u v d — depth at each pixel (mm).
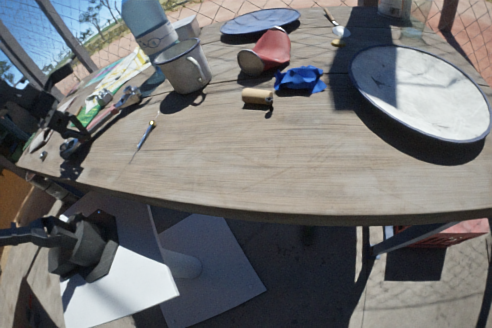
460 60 216
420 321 428
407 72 229
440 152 153
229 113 275
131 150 295
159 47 376
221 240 905
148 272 338
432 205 130
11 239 202
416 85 210
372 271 639
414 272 562
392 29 323
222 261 842
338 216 161
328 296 640
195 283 804
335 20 399
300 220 188
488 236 461
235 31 468
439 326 372
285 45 309
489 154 124
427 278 521
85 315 292
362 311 555
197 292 775
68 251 320
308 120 229
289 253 799
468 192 119
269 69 317
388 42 293
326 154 197
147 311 760
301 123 229
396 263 617
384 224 167
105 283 338
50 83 252
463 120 151
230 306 707
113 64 762
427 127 160
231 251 861
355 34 334
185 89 327
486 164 121
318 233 813
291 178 193
